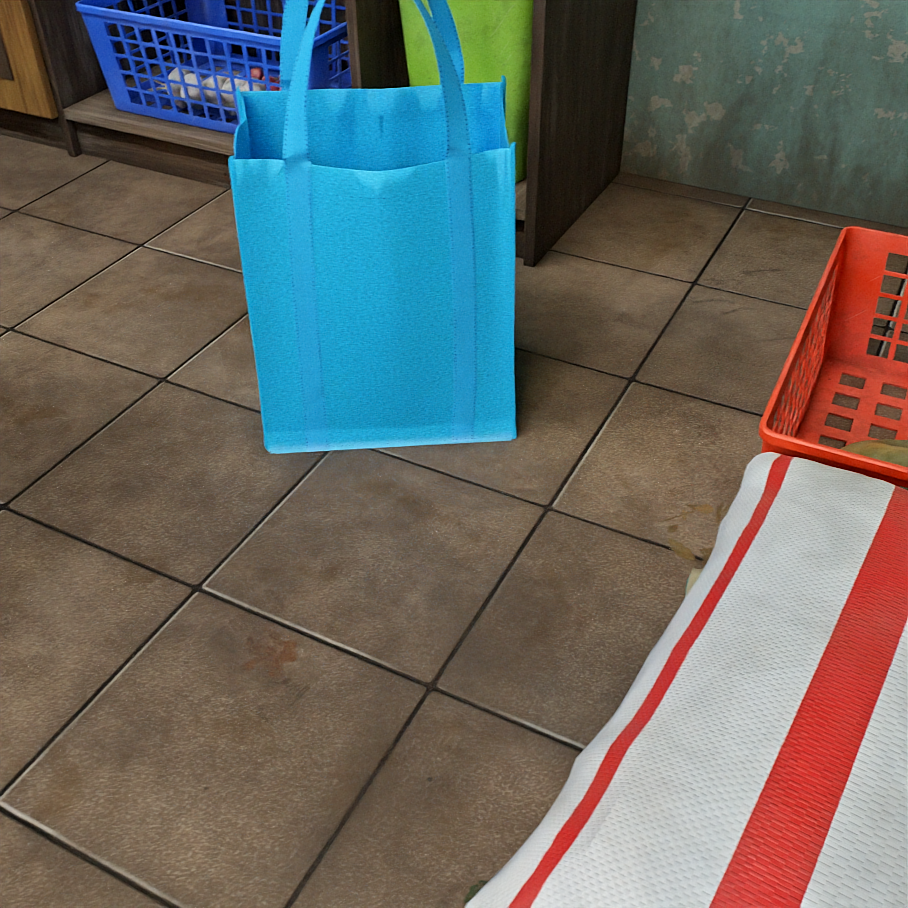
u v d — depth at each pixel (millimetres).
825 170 1777
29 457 1311
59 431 1352
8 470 1291
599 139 1787
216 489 1259
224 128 1867
